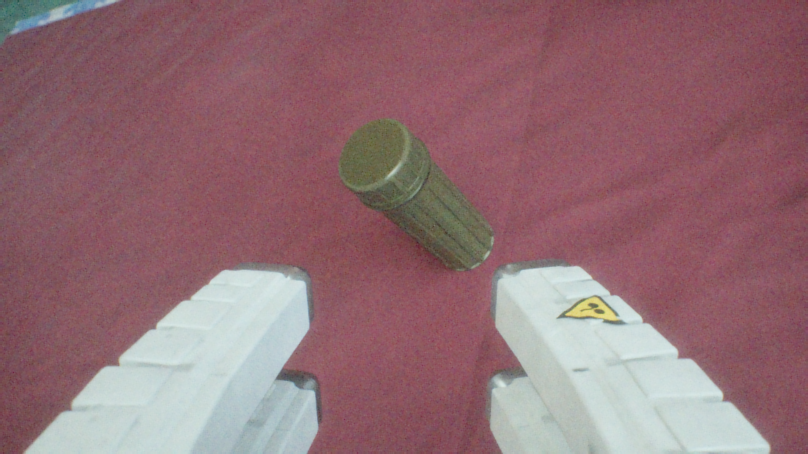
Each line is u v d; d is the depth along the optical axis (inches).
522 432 4.95
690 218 8.65
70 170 19.00
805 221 7.89
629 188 9.31
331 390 10.50
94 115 19.81
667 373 3.66
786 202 8.10
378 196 7.69
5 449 14.50
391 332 10.38
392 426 9.62
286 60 15.54
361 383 10.25
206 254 13.82
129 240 15.65
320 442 10.16
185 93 17.43
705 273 8.23
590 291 4.72
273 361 4.48
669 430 3.20
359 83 13.67
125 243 15.68
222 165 14.99
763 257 7.95
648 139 9.50
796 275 7.67
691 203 8.73
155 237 15.12
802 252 7.75
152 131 17.45
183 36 19.01
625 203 9.24
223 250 13.57
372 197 7.77
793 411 7.09
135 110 18.52
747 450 3.06
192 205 14.91
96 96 20.35
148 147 17.18
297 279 5.11
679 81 9.66
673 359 3.93
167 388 3.58
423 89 12.54
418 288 10.49
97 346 14.41
